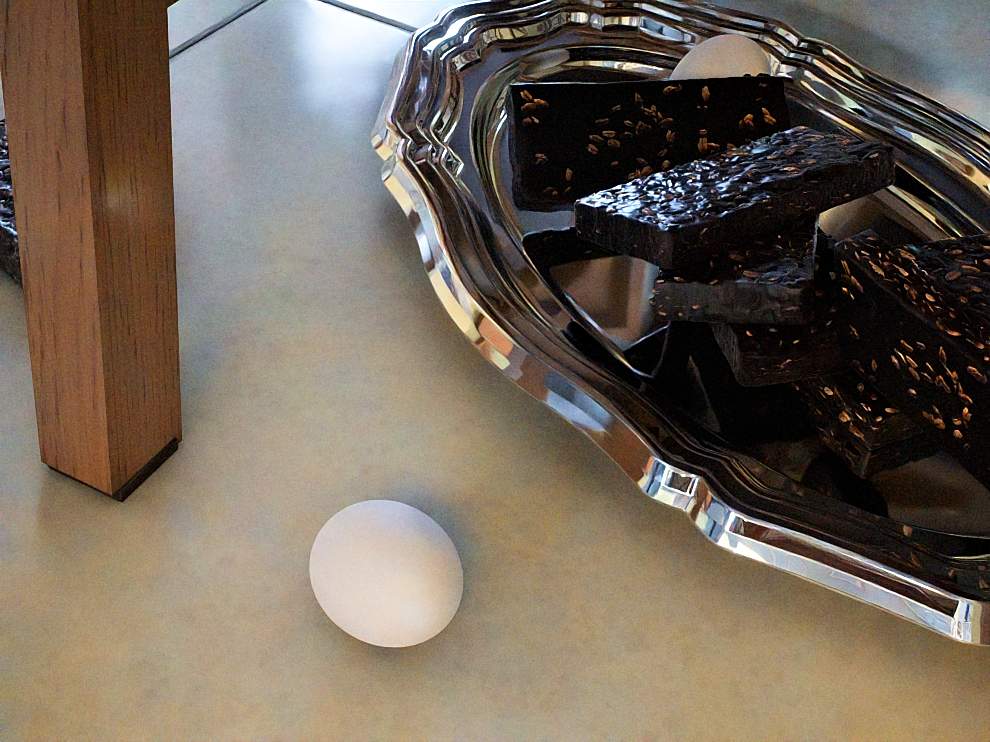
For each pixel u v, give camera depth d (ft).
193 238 2.064
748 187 1.845
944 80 2.463
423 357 1.885
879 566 1.507
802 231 1.863
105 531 1.643
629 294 1.993
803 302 1.691
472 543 1.646
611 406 1.675
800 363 1.772
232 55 2.455
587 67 2.419
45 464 1.720
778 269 1.735
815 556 1.533
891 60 2.510
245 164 2.209
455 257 1.878
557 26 2.432
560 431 1.789
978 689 1.515
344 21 2.556
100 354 1.549
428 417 1.800
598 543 1.652
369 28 2.539
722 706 1.489
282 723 1.458
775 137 2.028
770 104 2.148
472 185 2.084
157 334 1.626
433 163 2.074
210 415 1.791
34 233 1.509
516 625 1.560
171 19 2.542
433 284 1.890
